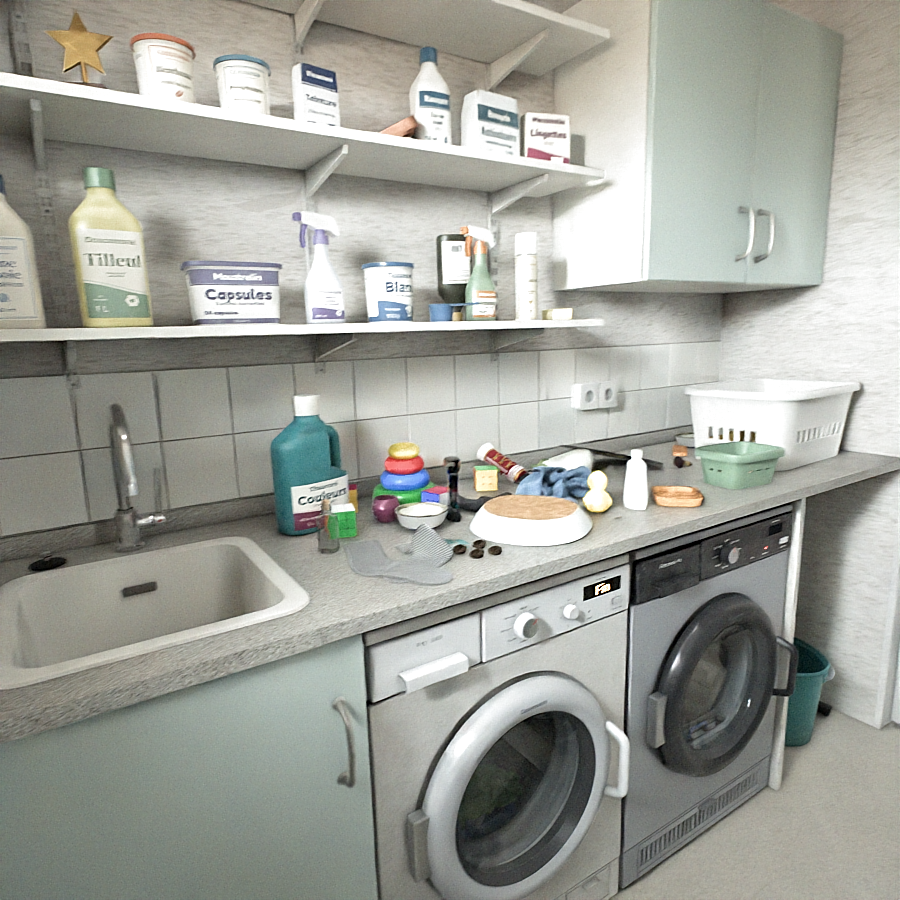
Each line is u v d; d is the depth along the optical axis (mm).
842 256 1913
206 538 1282
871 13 1769
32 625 1054
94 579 1122
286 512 1265
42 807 728
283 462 1243
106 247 1048
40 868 737
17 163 1112
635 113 1498
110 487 1264
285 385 1429
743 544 1485
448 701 1066
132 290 1082
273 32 1309
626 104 1517
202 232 1293
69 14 1120
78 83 1028
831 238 1932
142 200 1225
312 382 1462
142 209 1228
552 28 1407
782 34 1672
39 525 1208
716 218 1640
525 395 1820
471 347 1701
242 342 1370
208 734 823
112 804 770
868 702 2019
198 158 1268
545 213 1769
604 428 2021
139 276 1089
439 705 1056
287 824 909
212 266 1133
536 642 1156
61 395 1194
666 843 1512
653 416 2144
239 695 838
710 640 1393
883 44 1754
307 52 1352
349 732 893
